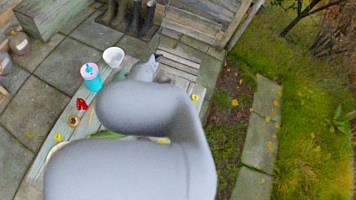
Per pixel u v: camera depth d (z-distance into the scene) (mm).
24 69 1415
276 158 1598
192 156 159
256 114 1791
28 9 1246
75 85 1482
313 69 2480
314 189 1493
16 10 1211
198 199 140
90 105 741
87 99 750
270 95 1971
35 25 1328
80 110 717
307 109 1983
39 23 1349
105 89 220
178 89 247
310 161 1571
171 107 227
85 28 1818
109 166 130
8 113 1186
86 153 133
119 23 1933
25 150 1108
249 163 1514
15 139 1116
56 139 625
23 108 1252
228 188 1368
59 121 672
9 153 1048
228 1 1500
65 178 115
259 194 1388
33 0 1314
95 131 695
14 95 1275
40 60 1503
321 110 1962
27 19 1287
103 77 819
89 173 122
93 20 1902
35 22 1293
